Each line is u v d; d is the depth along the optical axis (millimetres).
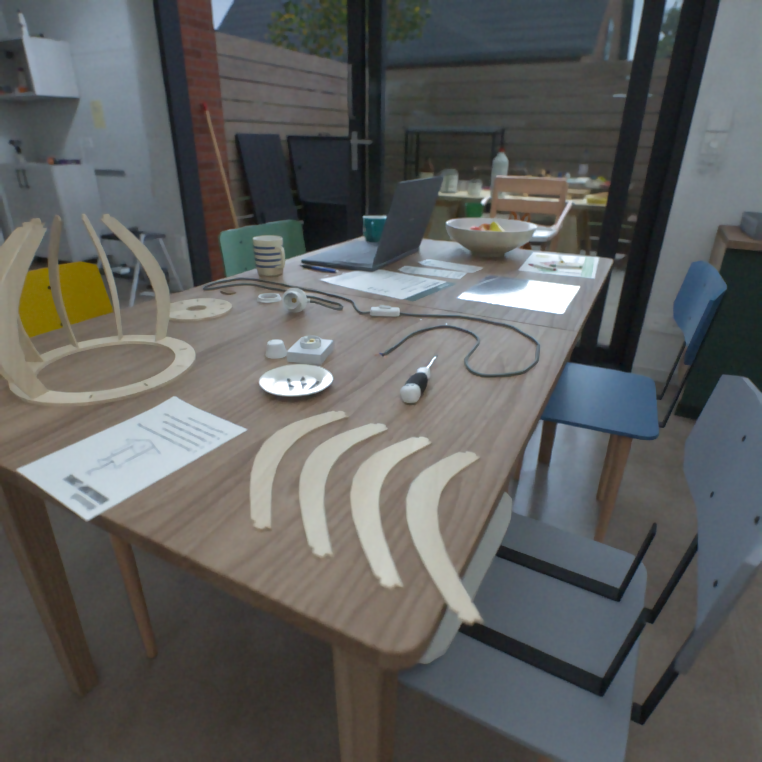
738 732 1027
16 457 586
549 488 1761
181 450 603
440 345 924
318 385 742
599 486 1683
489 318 1068
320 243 4812
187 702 1074
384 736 607
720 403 693
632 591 790
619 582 806
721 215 2190
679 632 1243
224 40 3772
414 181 1378
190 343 918
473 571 806
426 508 510
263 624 1253
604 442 2036
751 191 2110
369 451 607
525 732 598
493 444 625
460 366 839
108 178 4453
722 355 2007
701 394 2097
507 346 924
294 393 717
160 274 891
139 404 707
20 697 1075
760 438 555
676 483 1794
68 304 1226
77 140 4454
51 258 816
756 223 1830
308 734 1020
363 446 617
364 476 557
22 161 4543
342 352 888
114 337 925
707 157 2136
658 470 1864
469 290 1262
